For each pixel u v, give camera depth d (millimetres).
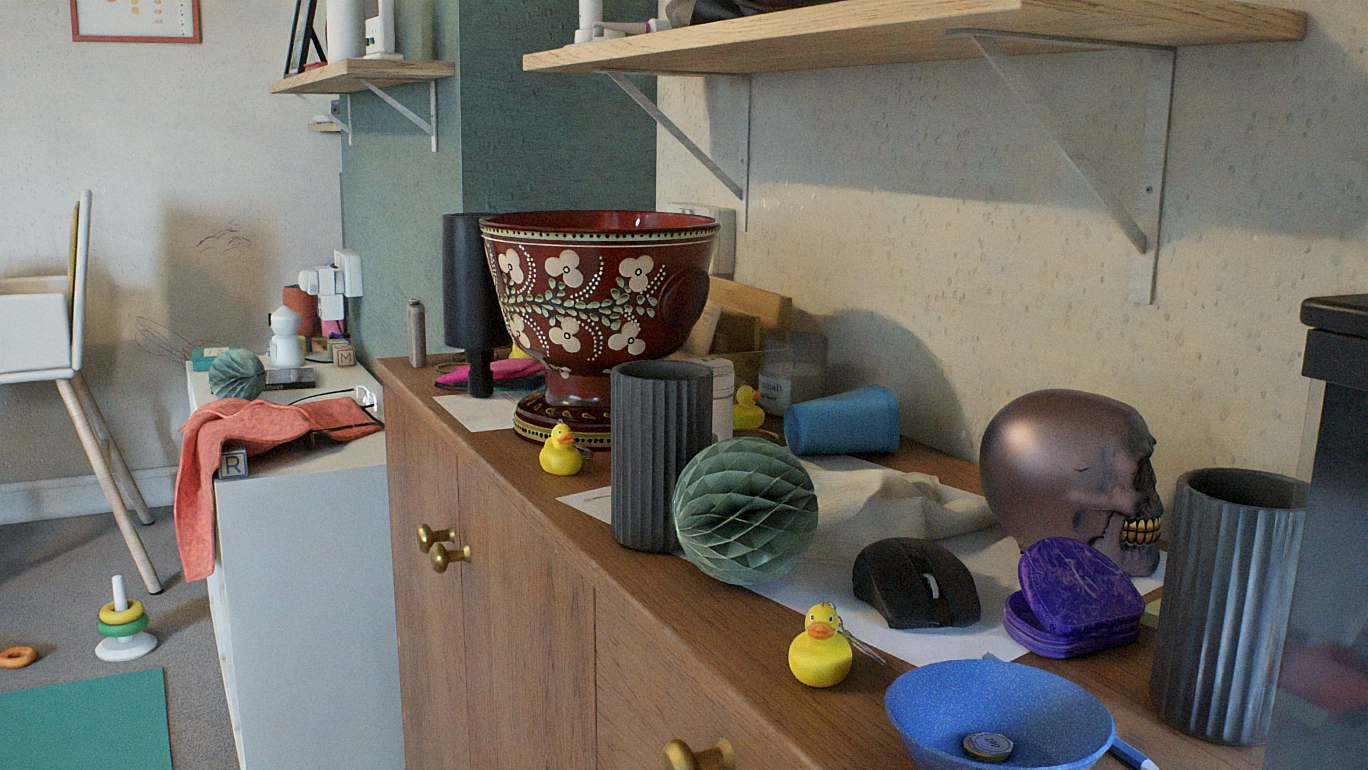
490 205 1585
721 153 1500
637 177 1676
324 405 1798
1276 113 768
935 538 853
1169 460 883
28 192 2935
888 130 1170
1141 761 545
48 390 3065
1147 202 873
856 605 742
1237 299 812
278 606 1612
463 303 1231
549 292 1039
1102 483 770
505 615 1060
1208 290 835
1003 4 640
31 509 3096
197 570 1783
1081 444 770
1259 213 789
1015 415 804
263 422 1757
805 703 613
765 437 1148
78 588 2658
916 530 829
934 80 1096
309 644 1646
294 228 3277
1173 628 582
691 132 1573
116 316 3106
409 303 1464
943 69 1082
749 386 1181
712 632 699
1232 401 825
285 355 2269
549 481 993
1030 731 568
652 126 1669
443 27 1580
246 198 3197
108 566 2800
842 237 1265
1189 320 853
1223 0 699
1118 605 681
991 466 812
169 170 3087
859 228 1234
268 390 2078
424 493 1332
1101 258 927
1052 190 970
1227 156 808
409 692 1551
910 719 559
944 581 721
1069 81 939
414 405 1299
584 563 823
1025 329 1016
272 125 3186
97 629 2443
